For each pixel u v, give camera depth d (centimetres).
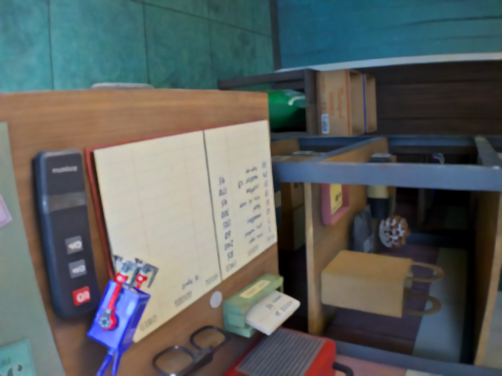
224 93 49.2
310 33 203.1
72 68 103.4
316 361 51.4
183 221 42.3
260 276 60.2
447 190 175.3
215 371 50.3
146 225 37.4
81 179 29.6
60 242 28.0
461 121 164.5
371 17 182.9
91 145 32.1
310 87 144.8
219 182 48.0
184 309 44.2
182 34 144.5
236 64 179.1
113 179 33.5
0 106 24.3
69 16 99.9
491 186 49.7
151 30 129.9
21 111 25.9
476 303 76.1
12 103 25.1
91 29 107.6
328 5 193.6
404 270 70.3
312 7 198.7
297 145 143.4
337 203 77.6
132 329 32.1
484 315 54.0
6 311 25.0
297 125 212.3
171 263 40.9
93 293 30.9
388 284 66.1
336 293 72.6
